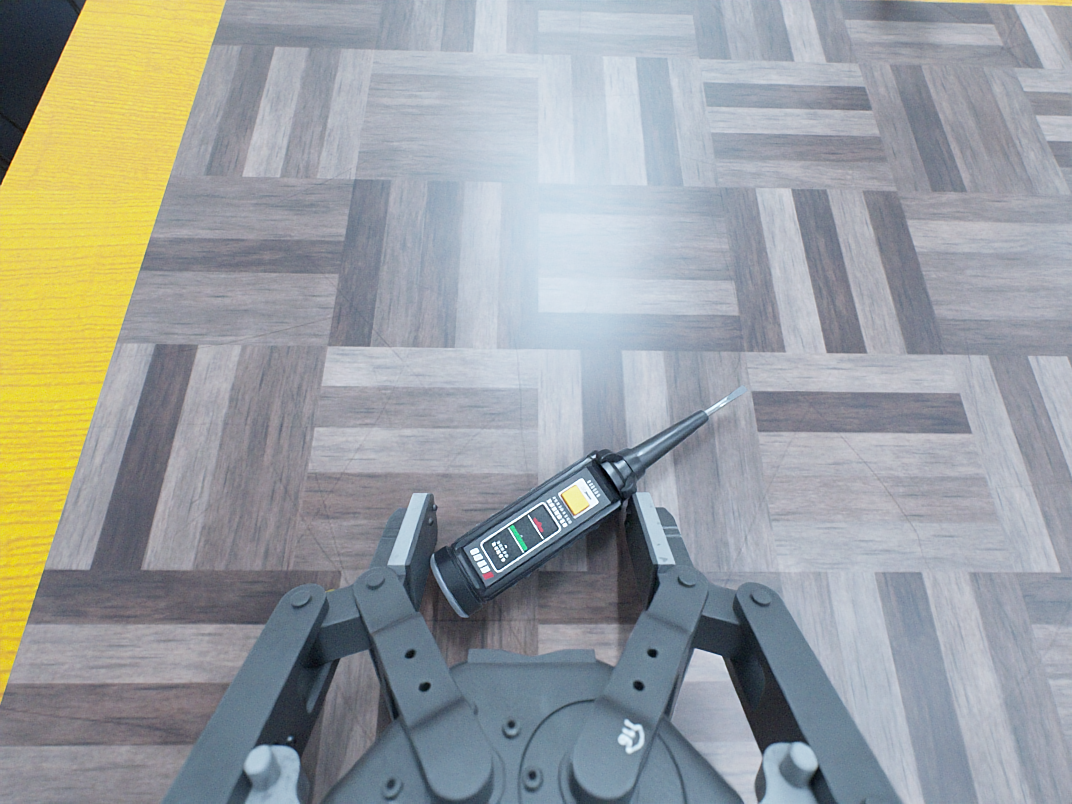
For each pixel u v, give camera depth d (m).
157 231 0.226
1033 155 0.256
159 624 0.171
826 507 0.191
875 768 0.092
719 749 0.163
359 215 0.232
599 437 0.198
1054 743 0.167
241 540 0.181
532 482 0.192
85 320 0.211
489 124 0.253
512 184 0.241
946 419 0.205
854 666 0.173
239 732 0.098
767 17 0.287
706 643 0.133
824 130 0.258
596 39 0.277
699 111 0.260
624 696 0.100
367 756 0.095
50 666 0.166
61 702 0.163
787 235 0.235
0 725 0.160
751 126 0.258
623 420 0.201
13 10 0.854
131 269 0.220
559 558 0.182
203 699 0.164
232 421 0.197
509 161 0.245
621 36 0.278
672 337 0.215
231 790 0.089
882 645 0.175
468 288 0.220
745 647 0.129
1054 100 0.270
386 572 0.136
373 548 0.182
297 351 0.208
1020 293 0.227
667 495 0.191
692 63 0.272
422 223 0.231
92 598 0.174
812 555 0.185
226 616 0.173
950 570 0.185
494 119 0.254
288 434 0.195
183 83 0.258
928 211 0.242
